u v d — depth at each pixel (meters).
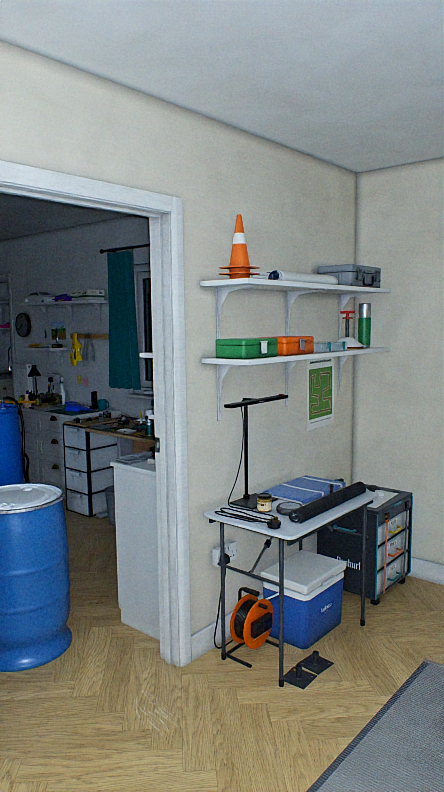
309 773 2.054
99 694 2.509
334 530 3.339
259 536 3.105
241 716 2.358
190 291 2.584
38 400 5.477
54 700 2.470
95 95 2.139
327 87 2.267
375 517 3.164
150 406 5.040
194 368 2.638
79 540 4.294
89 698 2.482
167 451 2.604
